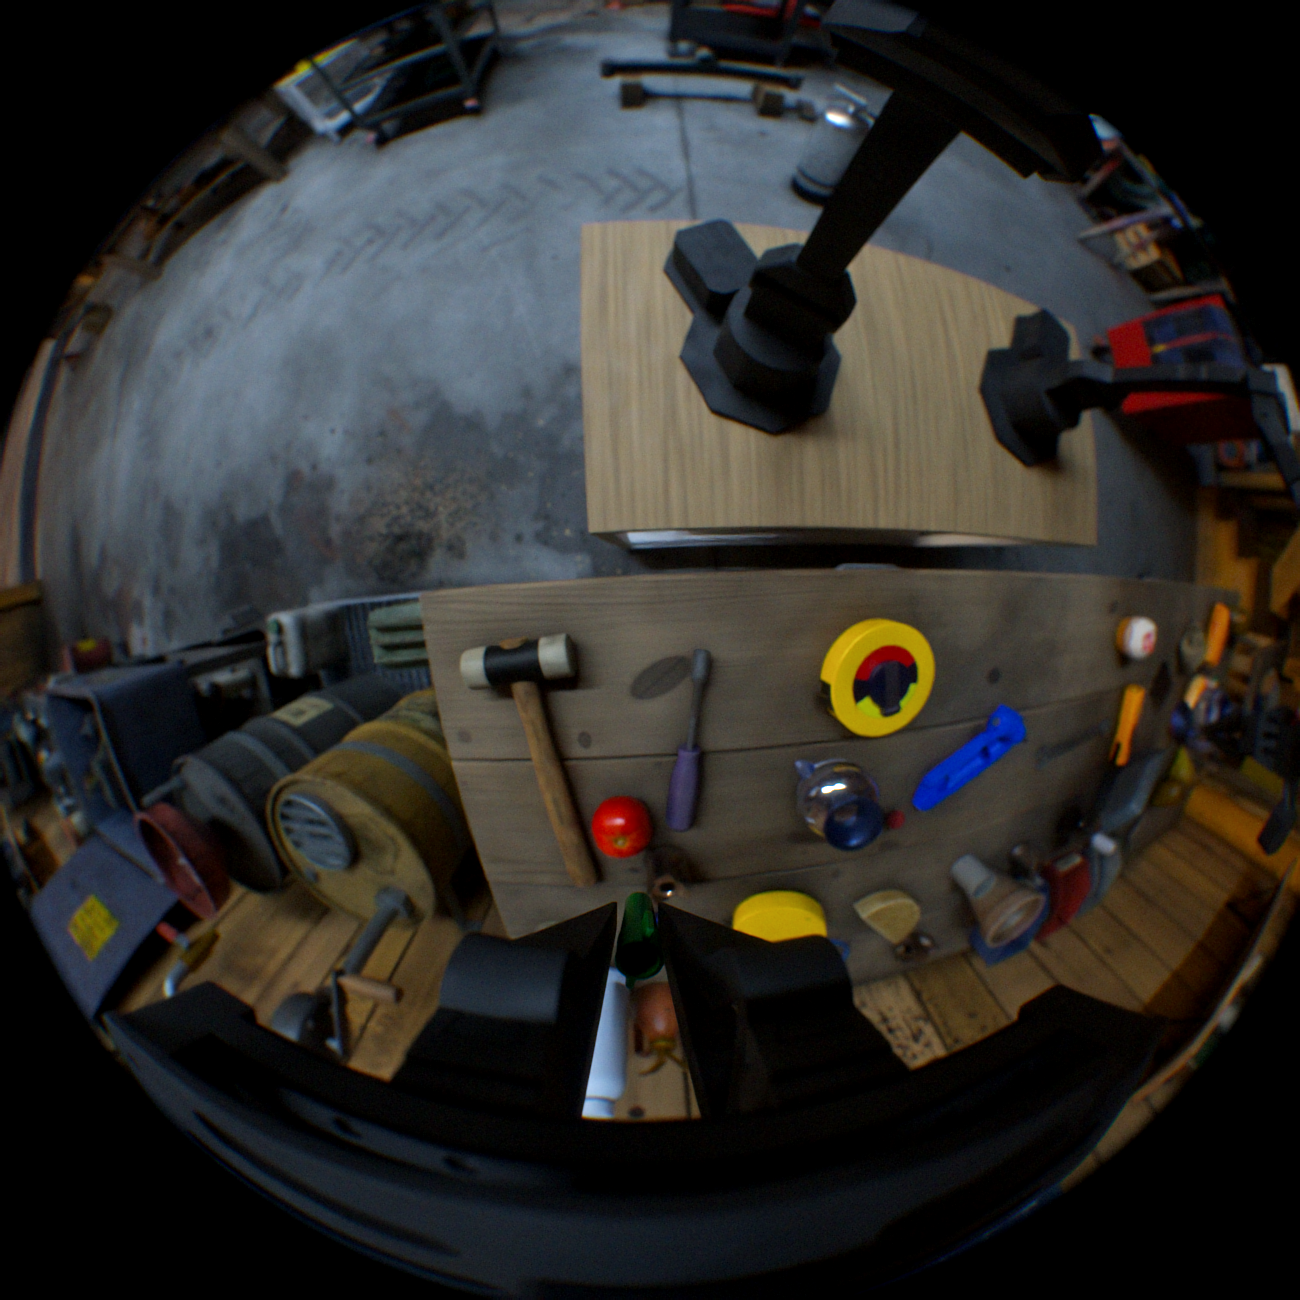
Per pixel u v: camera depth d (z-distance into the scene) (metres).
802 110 0.703
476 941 0.052
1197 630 0.361
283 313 0.870
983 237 0.874
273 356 0.916
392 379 0.998
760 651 0.358
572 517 1.137
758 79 0.563
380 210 0.797
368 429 1.032
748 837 0.407
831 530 1.026
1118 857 0.427
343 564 1.130
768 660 0.360
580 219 0.893
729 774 0.386
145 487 0.952
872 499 0.462
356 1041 0.366
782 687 0.367
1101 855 0.472
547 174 0.826
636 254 0.377
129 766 0.388
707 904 0.430
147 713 0.463
